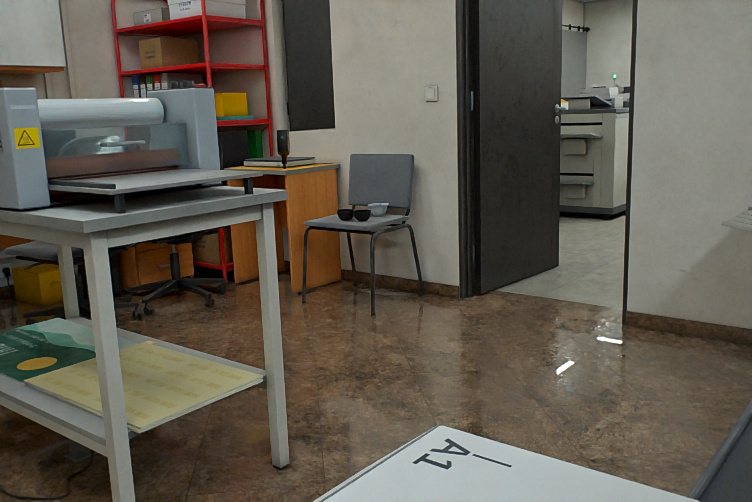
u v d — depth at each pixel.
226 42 4.941
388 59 4.116
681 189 3.235
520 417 2.514
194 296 4.352
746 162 3.051
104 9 4.840
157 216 1.736
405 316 3.776
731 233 3.137
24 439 2.486
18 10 4.058
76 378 2.165
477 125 3.960
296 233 4.246
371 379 2.915
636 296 3.450
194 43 4.893
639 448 2.261
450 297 4.117
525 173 4.351
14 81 4.427
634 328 3.443
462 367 3.012
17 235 1.882
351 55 4.279
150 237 1.771
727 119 3.068
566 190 6.688
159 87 4.784
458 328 3.540
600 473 0.396
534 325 3.544
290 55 4.709
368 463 2.227
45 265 4.441
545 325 3.538
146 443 2.419
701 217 3.202
